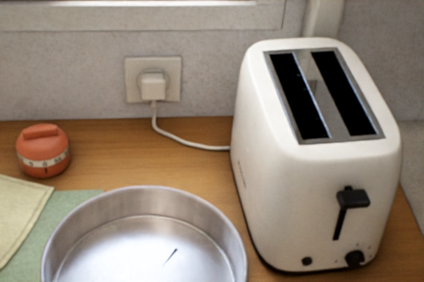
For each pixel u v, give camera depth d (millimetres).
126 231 845
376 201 735
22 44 923
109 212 845
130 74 962
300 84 817
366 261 811
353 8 932
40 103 996
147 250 825
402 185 970
